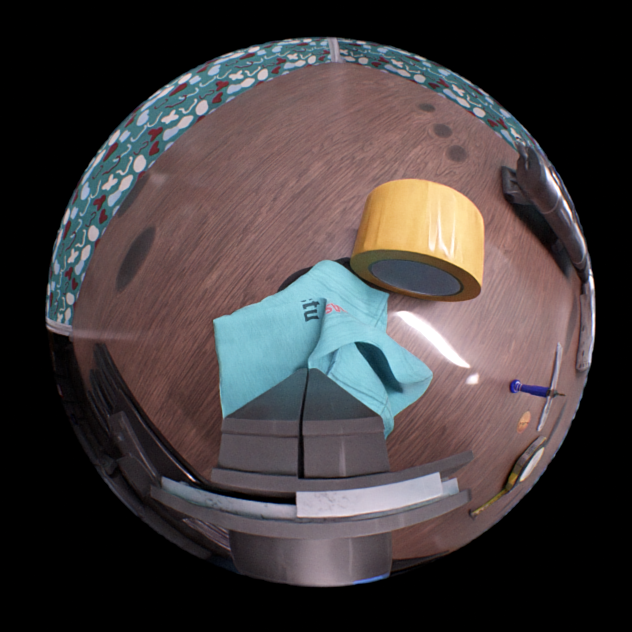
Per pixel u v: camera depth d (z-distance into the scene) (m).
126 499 0.060
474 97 0.182
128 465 0.157
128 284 0.268
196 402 0.243
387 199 0.155
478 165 0.256
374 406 0.177
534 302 0.229
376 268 0.209
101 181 0.188
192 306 0.256
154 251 0.270
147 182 0.292
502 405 0.218
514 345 0.226
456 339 0.233
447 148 0.262
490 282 0.237
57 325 0.191
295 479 0.052
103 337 0.264
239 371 0.214
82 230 0.213
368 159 0.264
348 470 0.057
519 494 0.157
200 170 0.281
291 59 0.256
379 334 0.186
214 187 0.274
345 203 0.258
